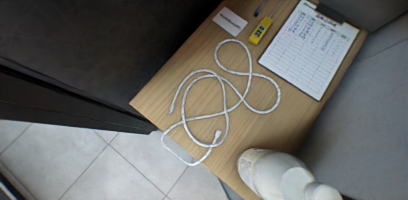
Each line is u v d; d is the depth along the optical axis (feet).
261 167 0.931
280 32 1.822
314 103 1.648
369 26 1.850
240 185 1.460
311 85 1.679
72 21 0.822
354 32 1.835
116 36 1.104
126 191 4.150
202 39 1.804
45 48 0.799
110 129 1.915
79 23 0.856
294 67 1.724
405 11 1.641
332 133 1.341
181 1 1.446
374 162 0.893
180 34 1.797
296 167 0.811
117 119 1.859
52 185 4.159
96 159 4.321
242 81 1.694
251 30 1.840
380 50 1.528
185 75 1.701
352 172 0.965
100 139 4.443
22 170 4.233
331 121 1.456
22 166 4.255
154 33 1.416
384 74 1.271
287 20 1.861
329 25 1.853
